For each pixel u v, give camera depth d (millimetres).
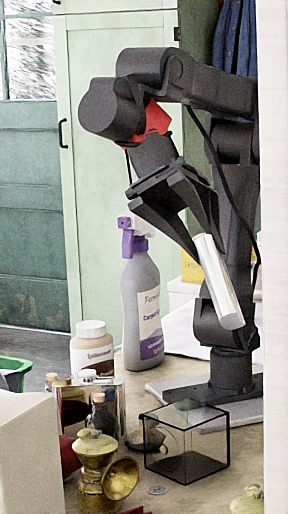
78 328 1523
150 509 1188
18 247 4892
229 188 1445
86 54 3968
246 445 1355
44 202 4745
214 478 1262
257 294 2054
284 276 571
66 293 4804
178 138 3863
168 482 1257
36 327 4931
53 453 1014
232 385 1483
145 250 1646
